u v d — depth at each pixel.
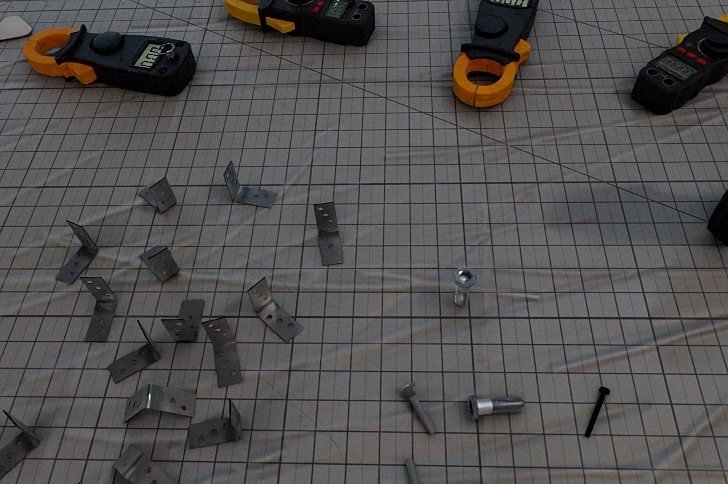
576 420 0.501
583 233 0.602
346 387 0.527
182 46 0.745
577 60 0.741
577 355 0.532
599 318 0.551
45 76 0.773
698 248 0.586
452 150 0.670
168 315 0.574
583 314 0.554
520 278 0.577
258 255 0.607
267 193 0.648
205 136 0.701
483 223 0.614
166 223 0.634
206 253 0.611
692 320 0.545
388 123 0.698
